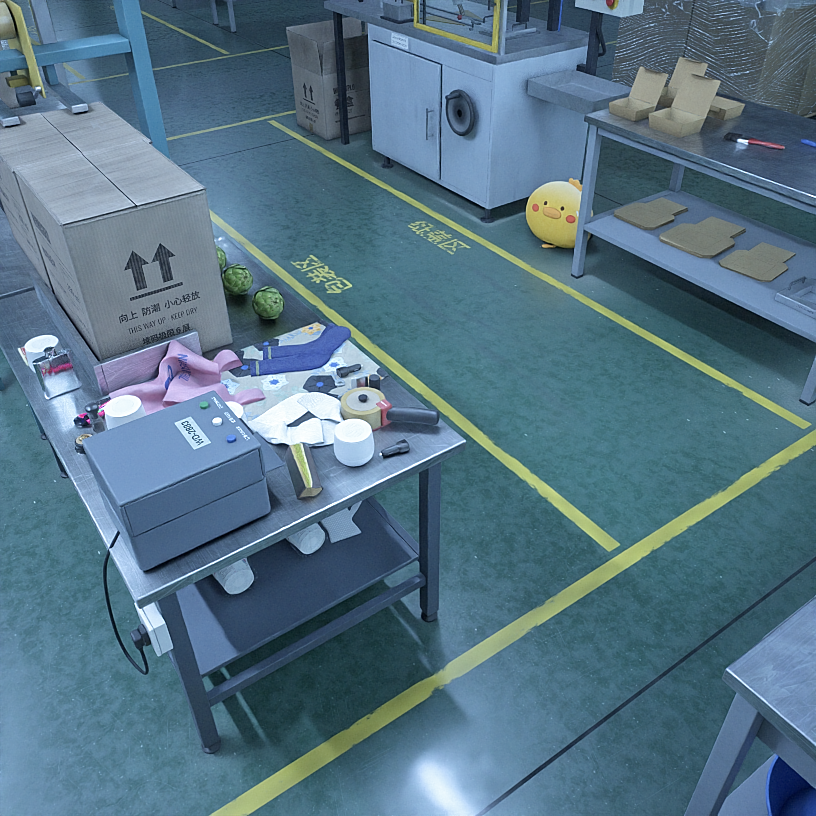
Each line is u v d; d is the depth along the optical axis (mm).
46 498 2616
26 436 2872
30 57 2489
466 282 3740
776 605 2241
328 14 8345
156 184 1894
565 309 3535
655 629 2181
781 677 1161
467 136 4073
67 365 1936
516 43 3874
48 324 2229
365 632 2184
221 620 1924
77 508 2577
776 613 2219
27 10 8669
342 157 5048
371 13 4441
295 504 1652
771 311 2967
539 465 2718
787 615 2213
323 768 1880
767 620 2200
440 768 1877
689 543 2429
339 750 1914
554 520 2512
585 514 2531
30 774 1876
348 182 4721
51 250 1970
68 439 1828
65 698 2034
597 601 2258
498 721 1970
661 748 1910
